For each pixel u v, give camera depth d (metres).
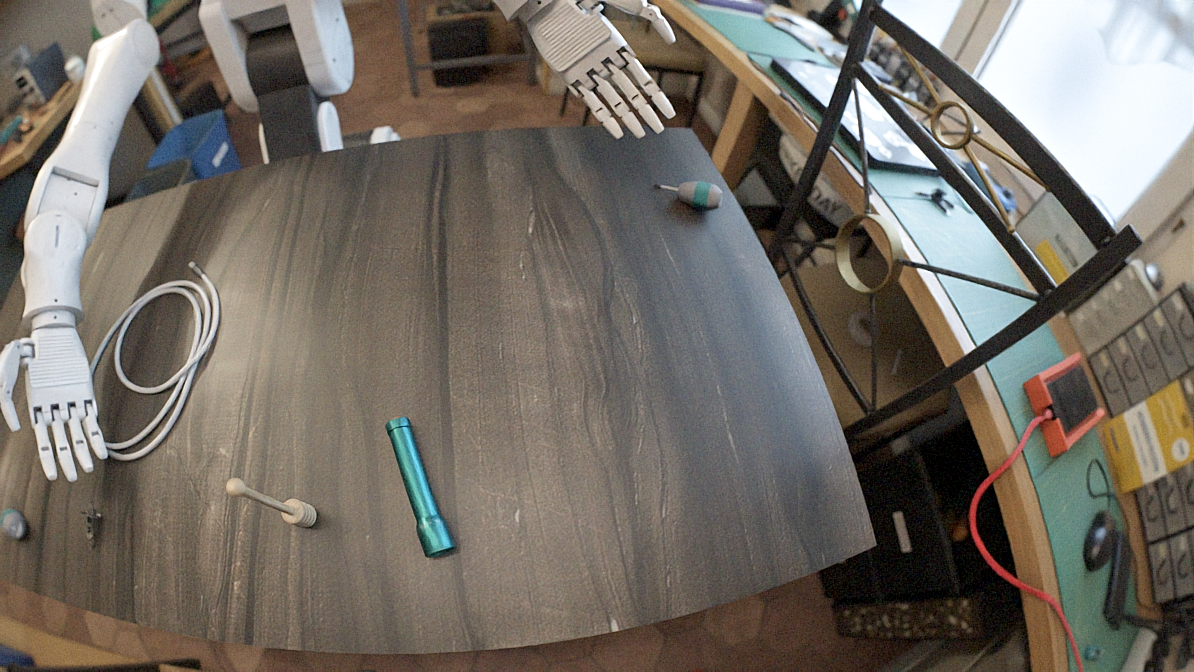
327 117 0.660
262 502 0.248
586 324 0.414
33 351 0.259
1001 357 0.376
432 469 0.340
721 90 1.710
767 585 0.296
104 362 0.367
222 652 0.747
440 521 0.301
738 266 0.461
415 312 0.414
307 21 0.494
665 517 0.327
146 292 0.418
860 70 0.382
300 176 0.519
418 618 0.281
